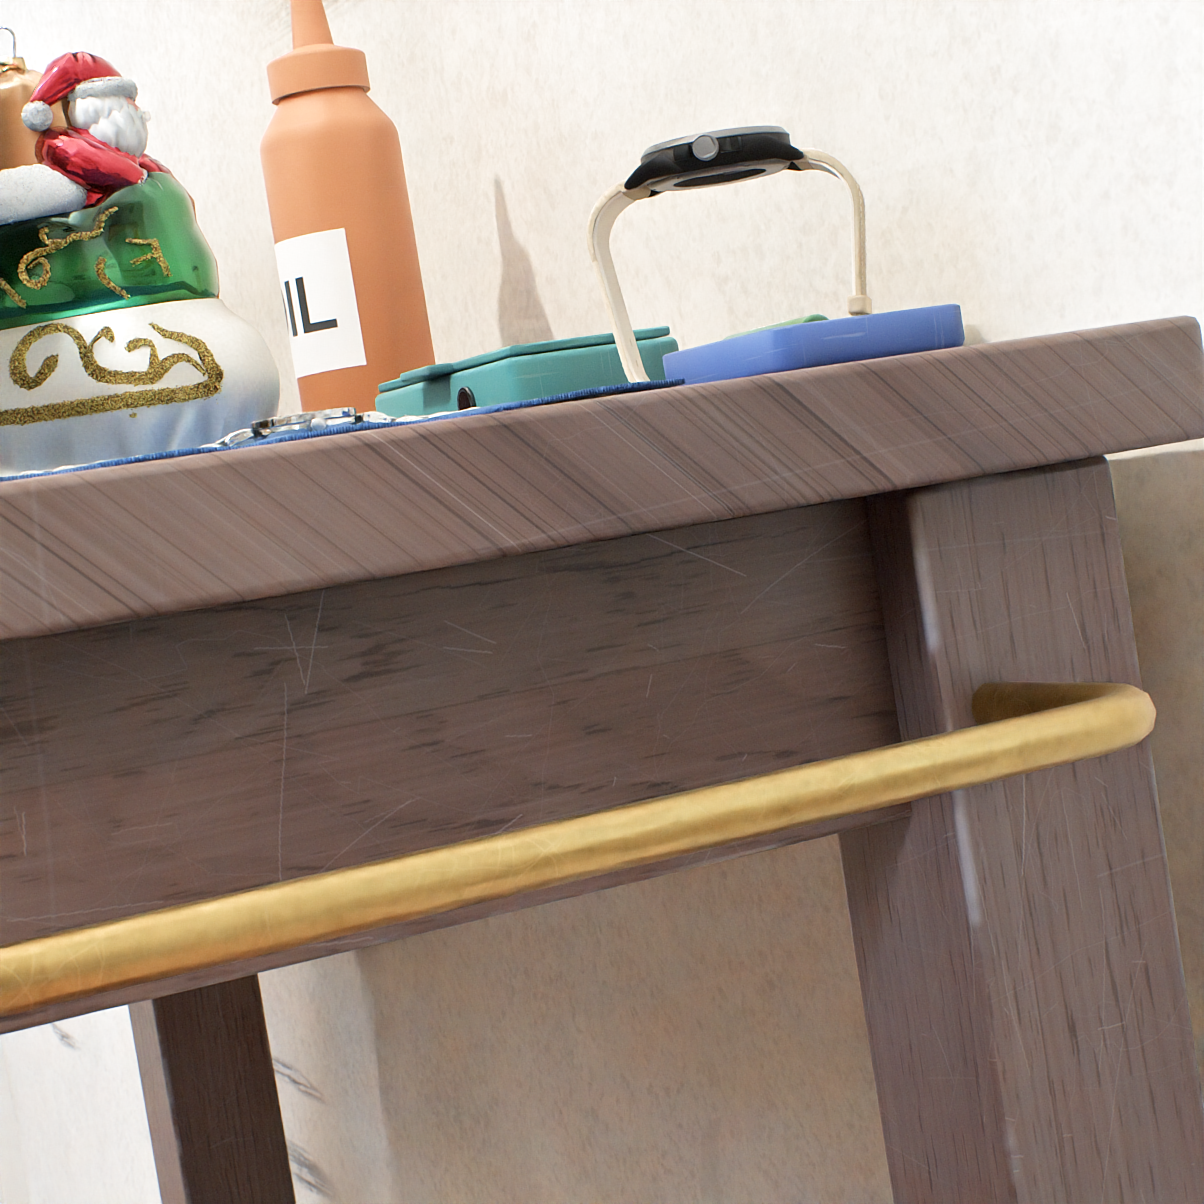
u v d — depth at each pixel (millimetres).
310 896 434
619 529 518
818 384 540
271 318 1269
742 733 576
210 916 426
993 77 691
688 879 946
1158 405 582
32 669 502
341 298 911
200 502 478
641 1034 1008
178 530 475
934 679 578
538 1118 1123
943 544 578
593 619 559
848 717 589
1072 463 596
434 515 499
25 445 689
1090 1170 593
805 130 783
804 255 796
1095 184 659
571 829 458
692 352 618
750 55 805
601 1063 1049
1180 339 585
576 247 942
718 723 573
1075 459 574
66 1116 2064
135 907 511
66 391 684
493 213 1004
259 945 429
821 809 480
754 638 578
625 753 562
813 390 540
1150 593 667
